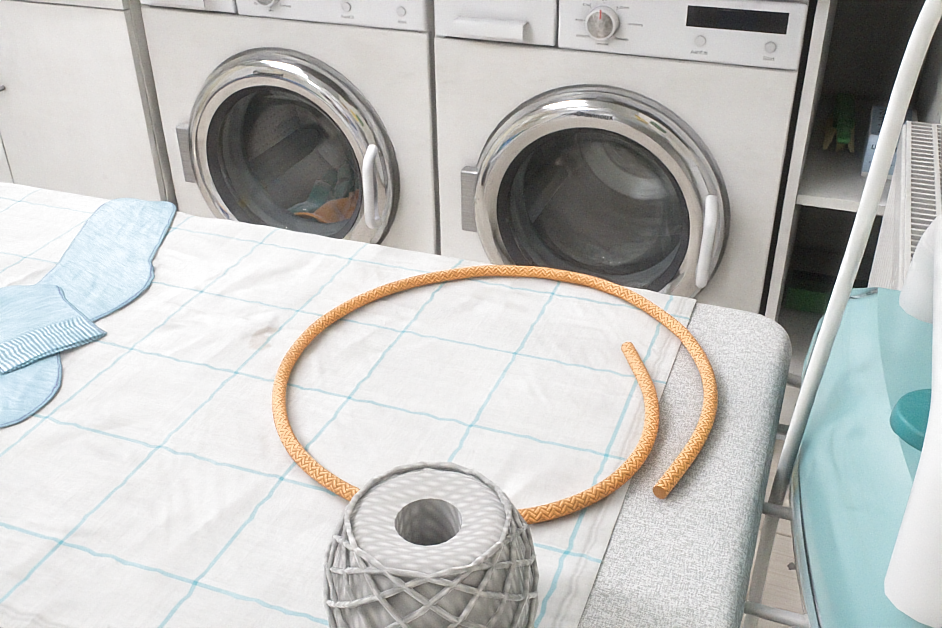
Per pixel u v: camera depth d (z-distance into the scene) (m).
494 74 1.667
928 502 0.324
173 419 0.508
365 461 0.477
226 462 0.477
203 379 0.539
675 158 1.576
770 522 0.500
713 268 1.673
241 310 0.601
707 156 1.613
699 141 1.606
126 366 0.550
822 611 0.398
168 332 0.581
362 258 0.656
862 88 1.990
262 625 0.392
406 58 1.734
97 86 1.973
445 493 0.355
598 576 0.413
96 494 0.459
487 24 1.596
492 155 1.694
